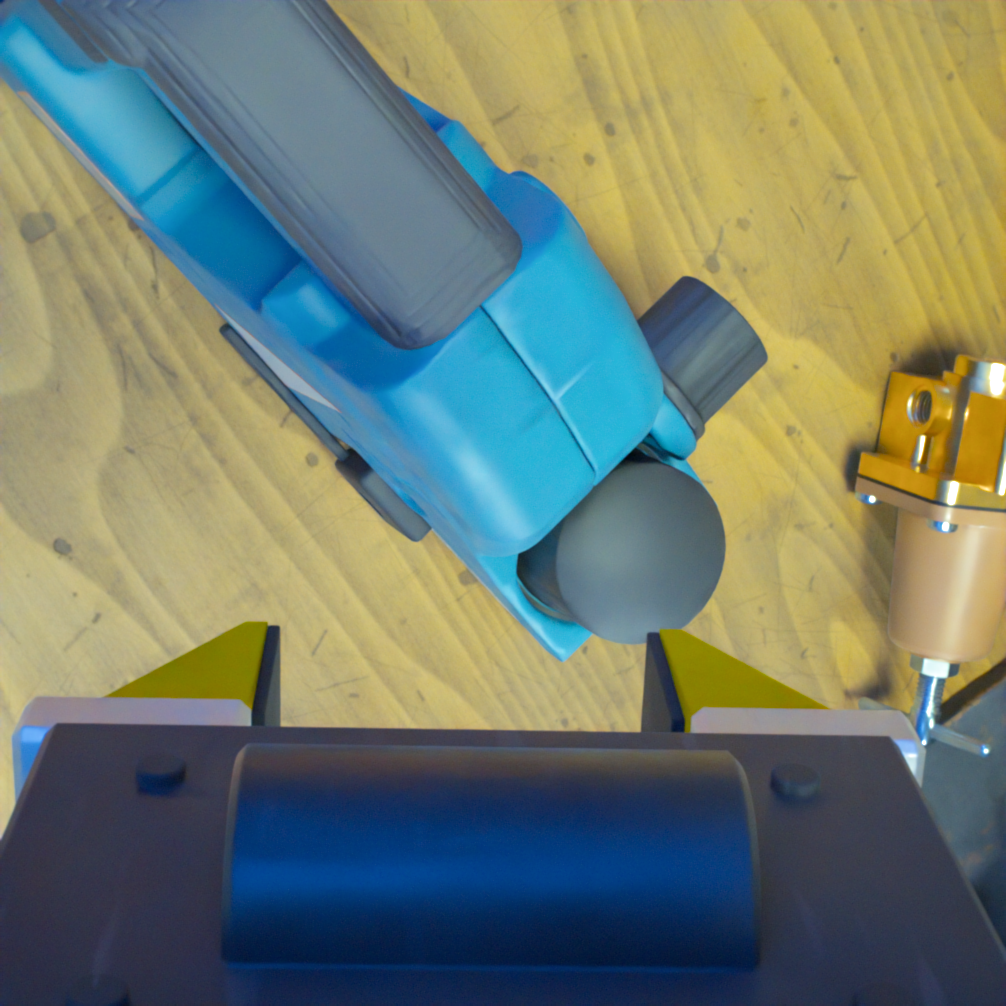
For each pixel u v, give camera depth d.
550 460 0.463
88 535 0.566
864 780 0.229
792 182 0.622
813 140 0.621
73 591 0.568
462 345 0.430
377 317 0.428
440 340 0.429
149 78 0.412
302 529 0.589
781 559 0.649
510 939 0.188
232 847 0.188
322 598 0.595
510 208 0.449
